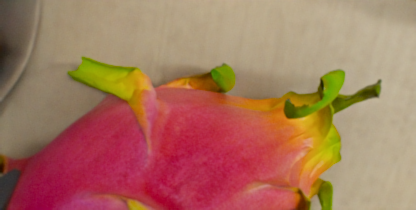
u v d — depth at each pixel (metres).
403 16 0.145
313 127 0.128
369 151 0.159
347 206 0.165
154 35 0.150
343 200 0.165
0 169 0.121
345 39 0.148
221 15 0.147
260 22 0.148
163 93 0.125
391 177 0.161
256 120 0.121
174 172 0.102
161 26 0.149
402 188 0.163
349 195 0.164
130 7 0.148
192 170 0.103
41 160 0.108
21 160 0.116
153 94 0.112
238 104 0.129
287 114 0.118
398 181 0.162
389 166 0.160
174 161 0.103
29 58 0.154
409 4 0.144
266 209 0.107
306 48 0.149
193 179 0.102
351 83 0.152
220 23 0.148
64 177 0.099
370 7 0.145
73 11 0.149
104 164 0.100
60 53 0.153
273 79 0.153
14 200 0.100
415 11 0.145
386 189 0.163
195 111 0.116
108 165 0.099
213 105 0.121
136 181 0.098
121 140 0.103
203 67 0.152
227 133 0.112
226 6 0.146
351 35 0.148
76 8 0.148
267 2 0.146
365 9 0.145
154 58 0.152
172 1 0.147
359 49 0.149
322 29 0.147
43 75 0.155
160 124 0.108
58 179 0.099
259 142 0.116
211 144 0.108
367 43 0.148
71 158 0.103
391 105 0.154
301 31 0.148
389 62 0.150
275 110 0.131
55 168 0.102
